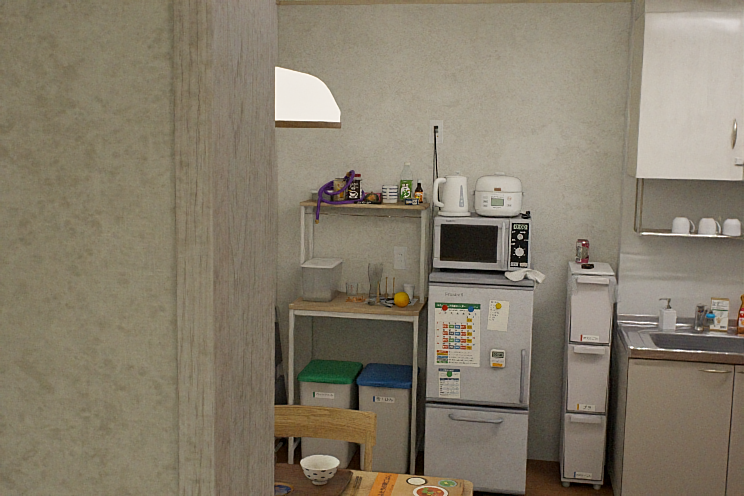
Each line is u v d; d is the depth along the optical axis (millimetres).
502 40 4419
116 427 492
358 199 4467
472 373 4054
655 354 3821
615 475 4189
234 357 501
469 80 4473
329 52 4584
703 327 4220
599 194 4429
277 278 4792
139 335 482
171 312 477
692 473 3872
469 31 4442
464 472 4121
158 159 468
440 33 4470
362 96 4582
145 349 483
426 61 4500
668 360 3834
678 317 4297
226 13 465
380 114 4577
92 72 468
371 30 4530
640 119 3881
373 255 4679
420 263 4423
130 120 468
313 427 3070
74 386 494
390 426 4396
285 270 4778
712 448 3843
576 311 4166
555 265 4513
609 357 4178
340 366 4600
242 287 510
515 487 4085
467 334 4033
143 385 486
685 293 4298
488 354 4029
